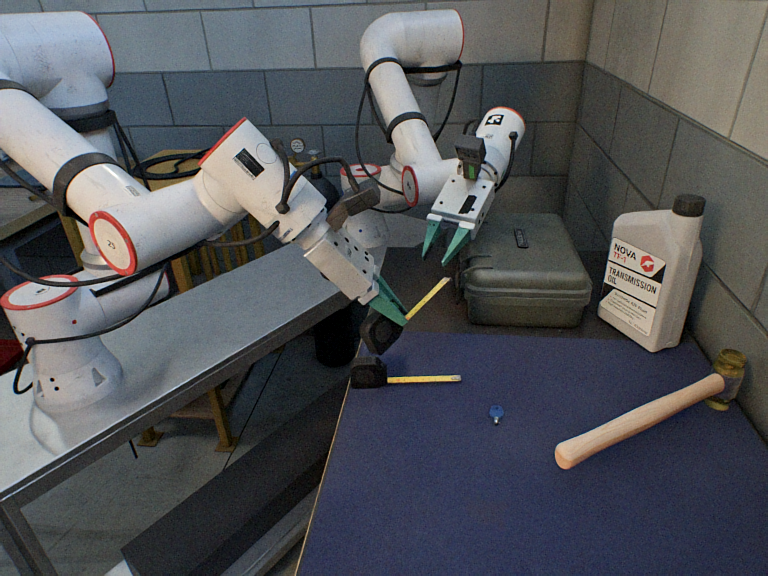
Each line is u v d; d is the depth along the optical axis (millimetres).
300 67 1894
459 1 1725
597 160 1572
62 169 599
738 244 792
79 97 801
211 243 644
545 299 903
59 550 1575
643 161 1193
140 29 1903
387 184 1428
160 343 1105
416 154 971
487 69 1815
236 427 1986
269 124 2013
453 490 644
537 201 2026
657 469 661
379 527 604
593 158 1618
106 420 907
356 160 2039
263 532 1414
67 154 608
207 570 1284
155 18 1877
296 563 1503
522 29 1741
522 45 1765
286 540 1417
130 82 2004
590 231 1626
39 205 1647
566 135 1890
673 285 803
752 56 773
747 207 771
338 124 1978
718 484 639
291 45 1861
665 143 1073
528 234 1036
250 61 1906
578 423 734
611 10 1483
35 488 828
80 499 1732
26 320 855
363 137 1990
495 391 799
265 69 1913
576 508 616
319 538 595
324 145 2026
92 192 590
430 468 675
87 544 1588
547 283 895
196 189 633
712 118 883
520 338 916
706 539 578
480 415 755
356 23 1797
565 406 765
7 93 645
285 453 1541
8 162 2105
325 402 1727
